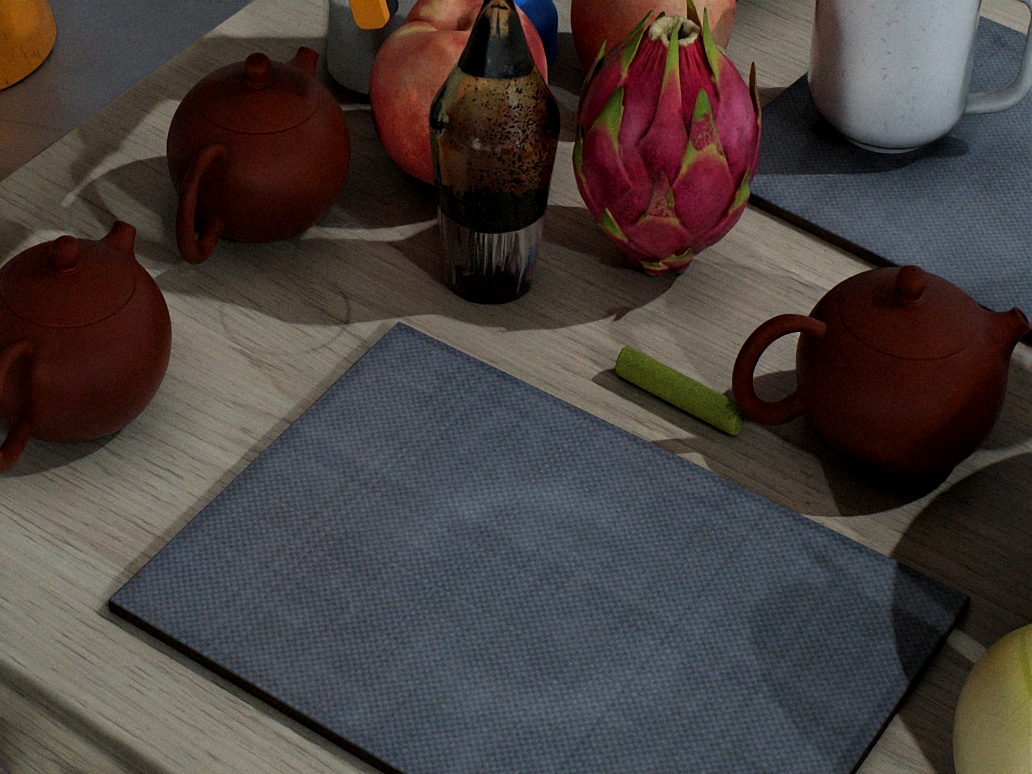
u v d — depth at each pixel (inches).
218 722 41.50
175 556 44.11
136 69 66.98
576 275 50.48
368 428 46.64
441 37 51.07
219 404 47.59
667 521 44.66
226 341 49.01
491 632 42.64
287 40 57.17
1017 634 38.43
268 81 50.83
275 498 45.22
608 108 48.25
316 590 43.44
